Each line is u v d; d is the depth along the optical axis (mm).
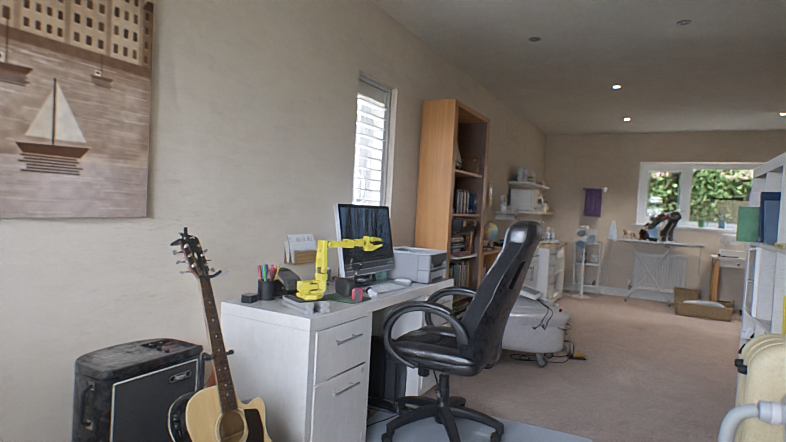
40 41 1485
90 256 1693
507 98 5647
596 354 4299
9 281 1489
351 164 3073
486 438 2592
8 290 1488
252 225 2356
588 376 3697
